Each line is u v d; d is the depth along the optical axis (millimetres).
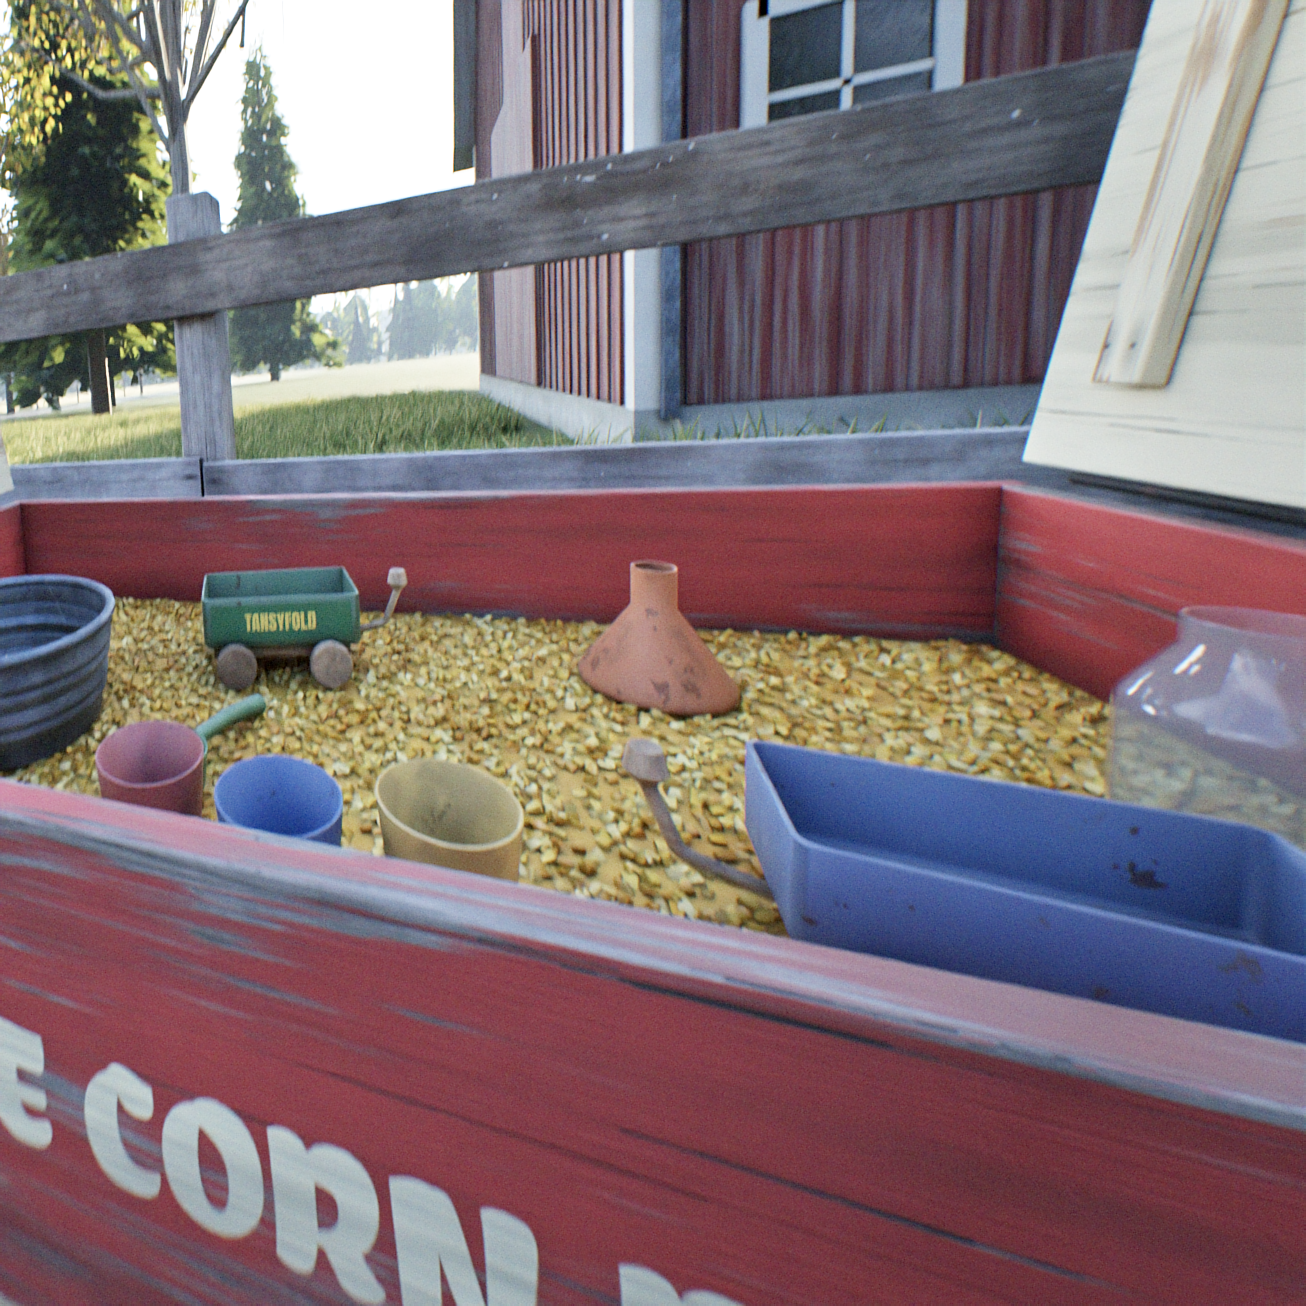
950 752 475
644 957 183
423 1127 215
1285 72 462
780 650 650
